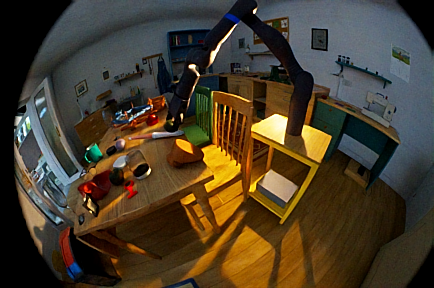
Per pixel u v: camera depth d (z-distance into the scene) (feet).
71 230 0.784
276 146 1.985
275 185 3.082
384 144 2.997
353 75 3.321
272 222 3.040
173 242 2.563
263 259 2.253
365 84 3.019
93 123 4.381
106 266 1.135
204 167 1.440
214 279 1.870
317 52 4.169
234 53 8.886
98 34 2.190
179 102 1.544
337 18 2.223
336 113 3.594
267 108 6.439
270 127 2.298
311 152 1.688
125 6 1.542
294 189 2.930
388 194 2.644
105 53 3.724
